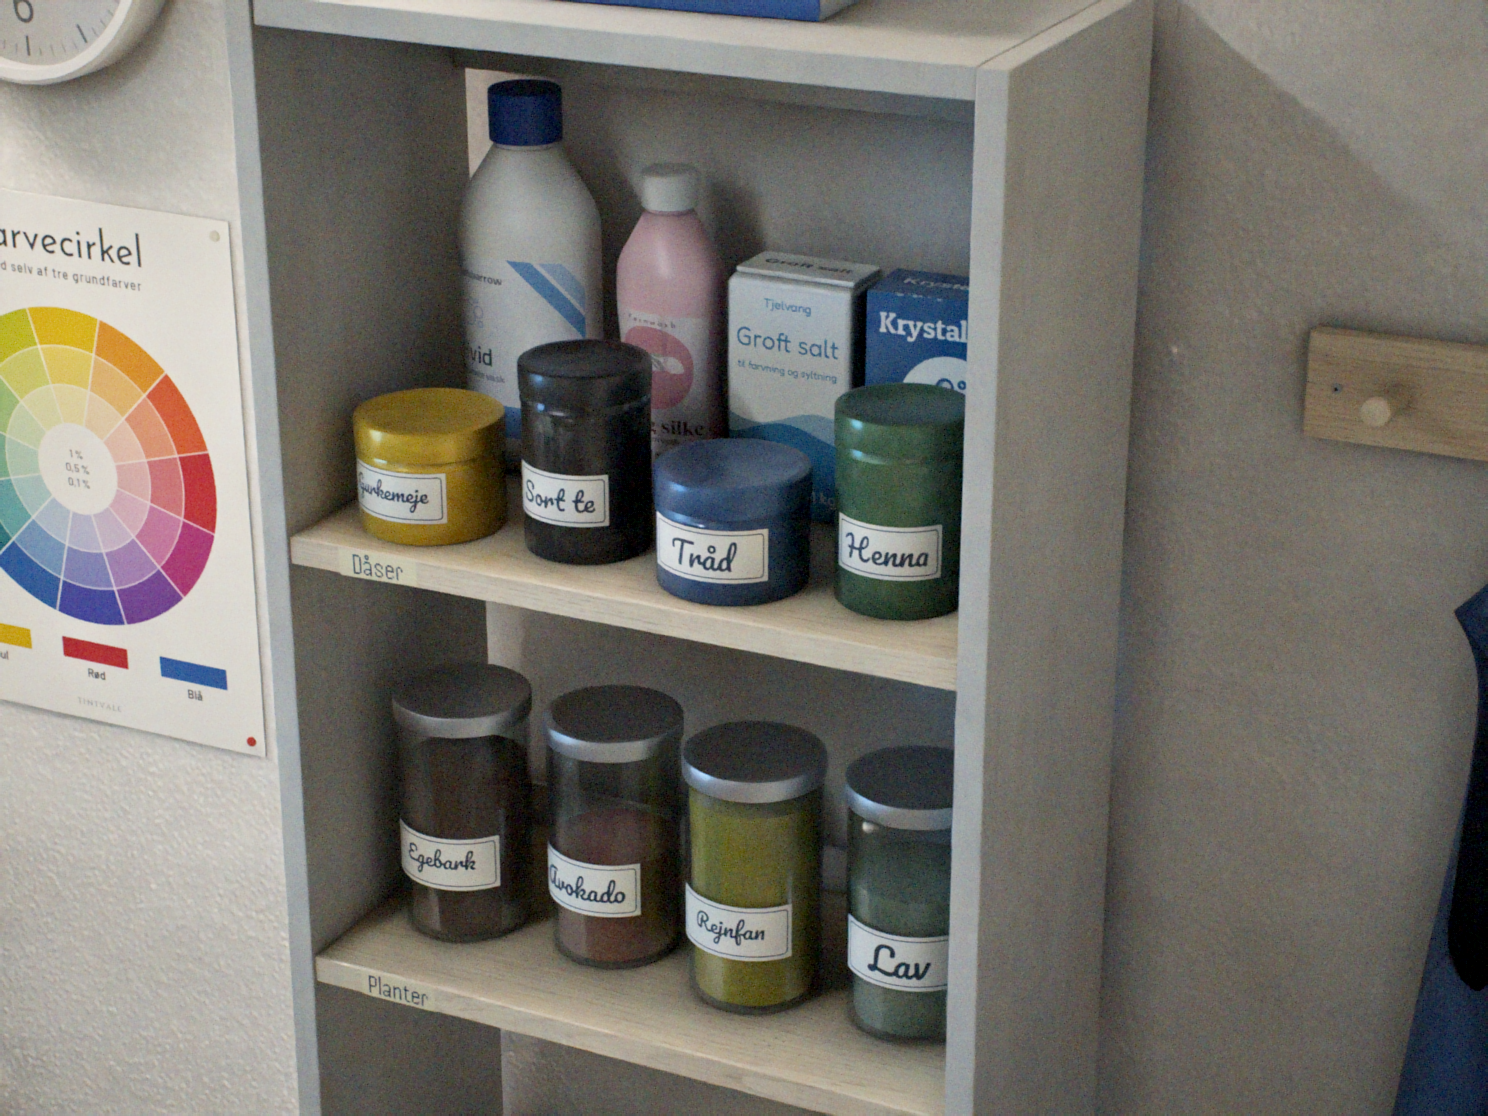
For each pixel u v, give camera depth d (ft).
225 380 7.341
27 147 7.375
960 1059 5.966
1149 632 6.428
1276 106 5.895
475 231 6.498
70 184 7.355
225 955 8.049
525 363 6.070
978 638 5.603
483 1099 7.600
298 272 6.168
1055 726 6.091
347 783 6.698
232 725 7.734
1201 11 5.897
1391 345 5.901
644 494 6.155
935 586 5.834
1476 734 5.884
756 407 6.323
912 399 5.851
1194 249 6.075
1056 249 5.580
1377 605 6.167
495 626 7.239
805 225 6.462
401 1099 7.191
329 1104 6.871
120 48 7.046
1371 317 5.957
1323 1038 6.587
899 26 5.545
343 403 6.413
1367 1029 6.529
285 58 6.000
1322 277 5.974
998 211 5.277
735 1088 6.271
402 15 5.714
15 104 7.344
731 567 5.882
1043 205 5.467
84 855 8.158
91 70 7.095
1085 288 5.785
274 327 6.118
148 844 8.034
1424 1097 6.107
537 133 6.383
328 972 6.691
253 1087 8.175
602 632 7.097
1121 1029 6.820
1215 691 6.406
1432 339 5.917
